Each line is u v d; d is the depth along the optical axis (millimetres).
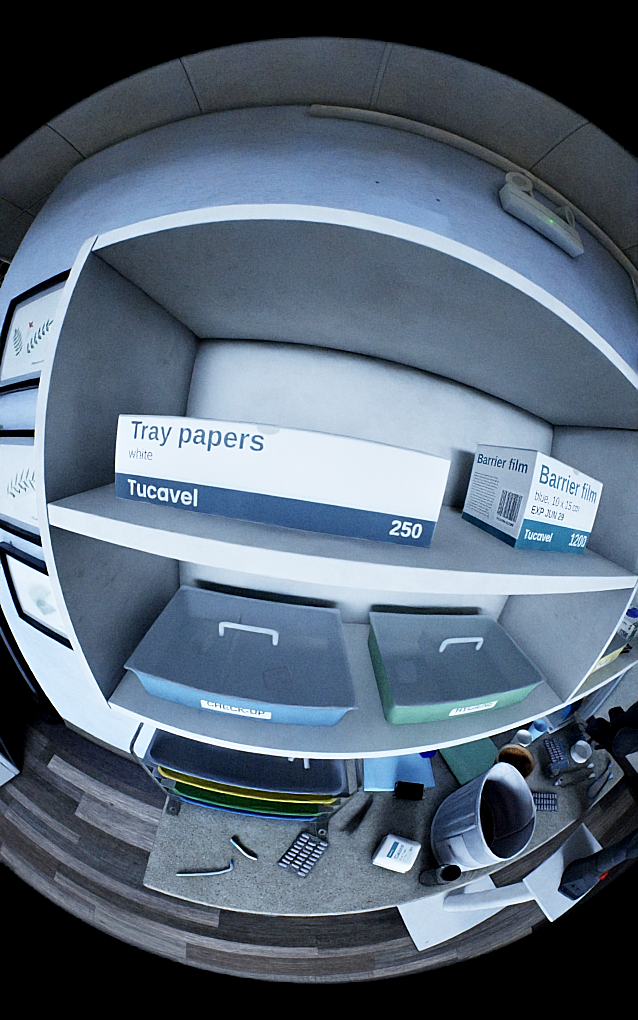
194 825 282
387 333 309
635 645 374
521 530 263
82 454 201
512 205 258
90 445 211
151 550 173
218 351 407
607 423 282
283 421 445
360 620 548
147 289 201
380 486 212
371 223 116
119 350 211
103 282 140
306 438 204
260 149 241
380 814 385
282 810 337
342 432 452
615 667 322
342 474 210
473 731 272
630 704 726
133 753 242
